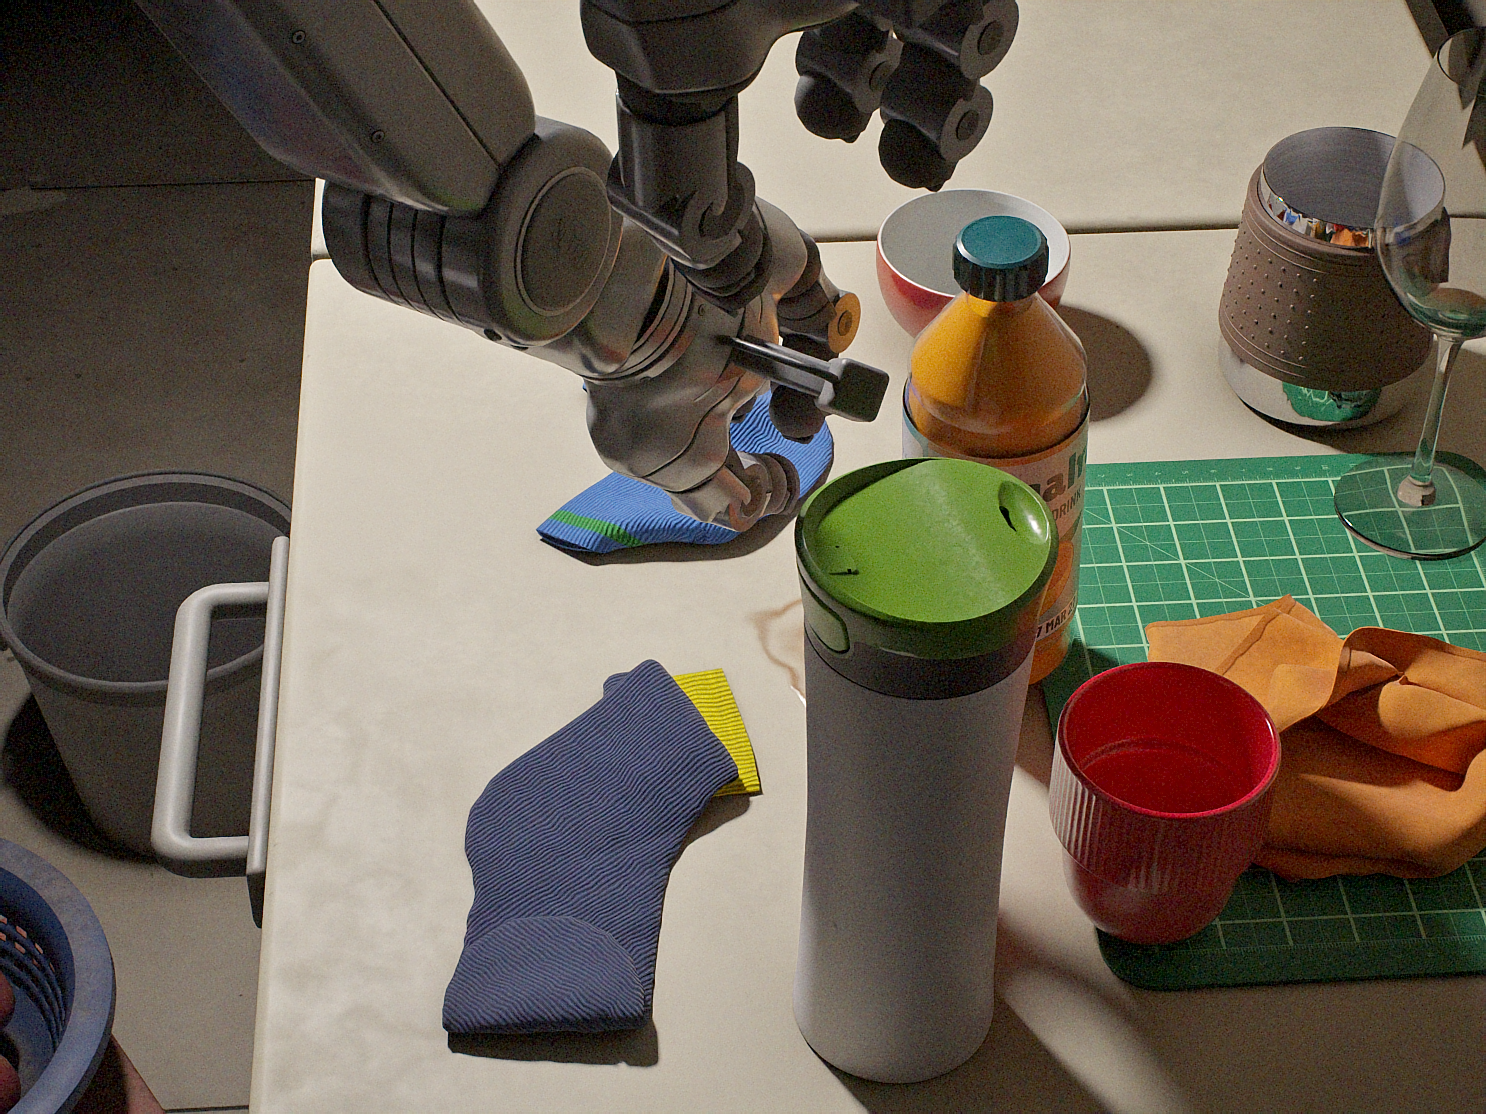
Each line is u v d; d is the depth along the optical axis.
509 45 1.530
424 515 1.239
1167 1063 1.018
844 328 1.028
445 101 0.791
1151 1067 1.017
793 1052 1.020
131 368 2.712
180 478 2.244
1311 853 1.078
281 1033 1.025
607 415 0.965
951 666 0.870
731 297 0.719
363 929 1.062
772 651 1.177
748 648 1.178
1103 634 1.183
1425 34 1.668
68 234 2.875
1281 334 1.256
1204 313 1.356
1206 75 1.515
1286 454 1.277
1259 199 1.250
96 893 2.214
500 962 1.041
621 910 1.066
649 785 1.107
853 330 1.035
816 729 0.921
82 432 2.639
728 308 0.724
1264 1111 1.003
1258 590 1.204
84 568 2.250
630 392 0.954
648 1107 1.001
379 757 1.129
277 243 2.868
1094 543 1.226
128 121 3.032
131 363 2.718
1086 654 1.173
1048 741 1.139
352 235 0.853
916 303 1.283
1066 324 1.348
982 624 0.858
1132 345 1.336
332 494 1.249
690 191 0.677
